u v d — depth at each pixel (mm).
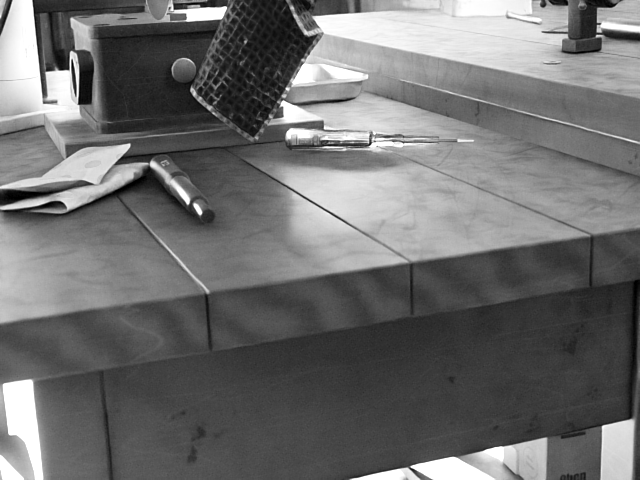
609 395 880
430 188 949
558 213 854
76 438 728
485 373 834
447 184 961
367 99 1436
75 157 1015
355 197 929
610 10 1870
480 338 824
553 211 860
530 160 1041
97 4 1510
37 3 1480
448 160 1056
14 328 666
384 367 802
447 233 812
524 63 1248
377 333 793
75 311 678
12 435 1898
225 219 876
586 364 864
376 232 822
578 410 872
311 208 899
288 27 1134
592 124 1058
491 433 849
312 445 797
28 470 1772
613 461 926
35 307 687
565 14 1830
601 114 1042
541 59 1277
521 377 846
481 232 811
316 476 804
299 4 1098
